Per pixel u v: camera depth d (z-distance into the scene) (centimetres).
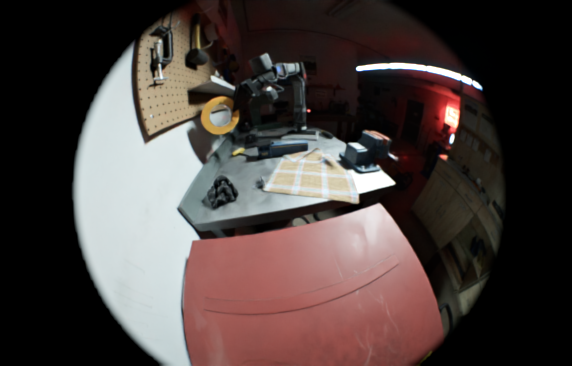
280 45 116.5
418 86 171.2
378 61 150.6
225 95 60.7
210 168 43.4
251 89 29.8
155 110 12.2
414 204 108.3
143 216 12.0
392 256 15.0
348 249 18.2
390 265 14.0
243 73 140.0
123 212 7.1
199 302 11.0
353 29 57.4
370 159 42.3
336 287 13.6
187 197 26.8
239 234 68.5
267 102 85.1
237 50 83.1
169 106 16.6
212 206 31.1
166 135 19.6
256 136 80.7
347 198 32.2
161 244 15.1
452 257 38.6
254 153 59.3
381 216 22.2
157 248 13.6
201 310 9.9
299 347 6.9
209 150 46.7
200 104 32.6
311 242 20.1
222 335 7.4
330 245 19.3
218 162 52.0
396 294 9.9
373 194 35.6
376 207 24.3
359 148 39.5
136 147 10.3
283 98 194.1
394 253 15.5
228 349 5.5
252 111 87.9
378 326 6.9
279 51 126.0
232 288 14.0
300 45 119.7
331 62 148.3
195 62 17.8
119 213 6.2
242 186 39.1
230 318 10.1
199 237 30.6
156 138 16.0
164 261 14.1
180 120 22.7
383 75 244.1
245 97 32.8
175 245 19.4
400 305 8.1
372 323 7.7
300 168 44.4
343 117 180.0
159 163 18.0
